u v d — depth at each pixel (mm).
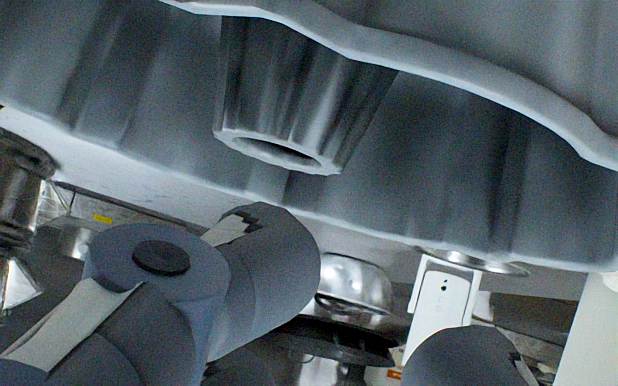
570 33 210
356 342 2945
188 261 109
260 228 124
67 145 1172
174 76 422
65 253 2772
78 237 2770
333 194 431
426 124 425
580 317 885
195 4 192
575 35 211
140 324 97
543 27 204
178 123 428
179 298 103
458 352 132
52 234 3224
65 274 3236
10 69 372
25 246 1268
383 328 2957
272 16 184
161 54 413
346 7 196
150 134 421
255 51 295
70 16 384
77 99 399
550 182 377
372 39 191
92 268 104
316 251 127
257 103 295
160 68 415
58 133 1095
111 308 99
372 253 1401
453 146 412
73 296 102
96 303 100
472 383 128
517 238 381
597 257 349
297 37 291
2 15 359
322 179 430
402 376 138
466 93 408
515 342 2926
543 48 203
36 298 3197
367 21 198
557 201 374
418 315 1203
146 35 410
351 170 431
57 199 1299
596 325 855
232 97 301
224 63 309
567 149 374
